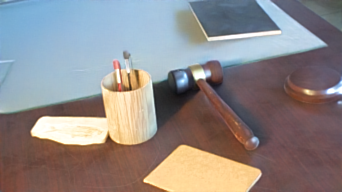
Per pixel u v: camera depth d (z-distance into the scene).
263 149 0.902
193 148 0.913
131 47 1.277
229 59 1.183
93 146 0.951
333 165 0.852
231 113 0.950
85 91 1.118
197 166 0.871
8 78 1.197
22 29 1.427
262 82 1.089
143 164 0.896
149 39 1.306
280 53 1.187
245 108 1.013
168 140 0.947
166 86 1.108
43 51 1.300
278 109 1.001
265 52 1.197
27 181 0.884
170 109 1.033
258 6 1.394
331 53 1.169
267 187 0.822
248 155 0.892
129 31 1.357
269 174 0.847
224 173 0.851
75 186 0.863
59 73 1.196
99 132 0.971
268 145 0.910
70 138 0.963
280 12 1.377
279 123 0.962
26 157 0.940
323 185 0.815
